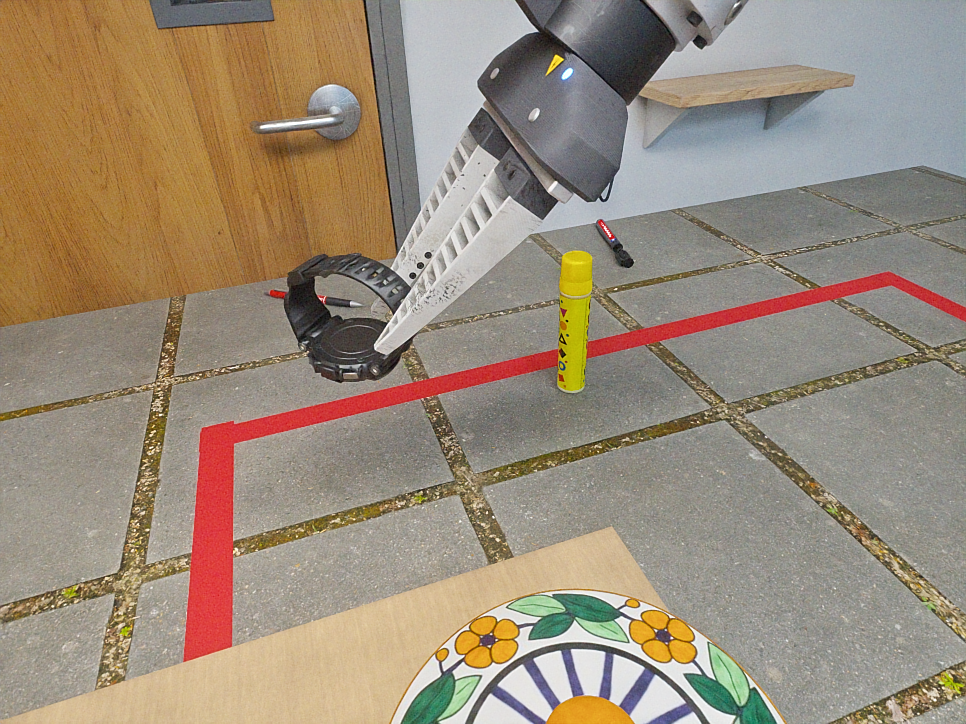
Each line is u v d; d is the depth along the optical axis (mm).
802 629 374
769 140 1289
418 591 402
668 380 593
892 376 584
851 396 561
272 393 601
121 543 452
